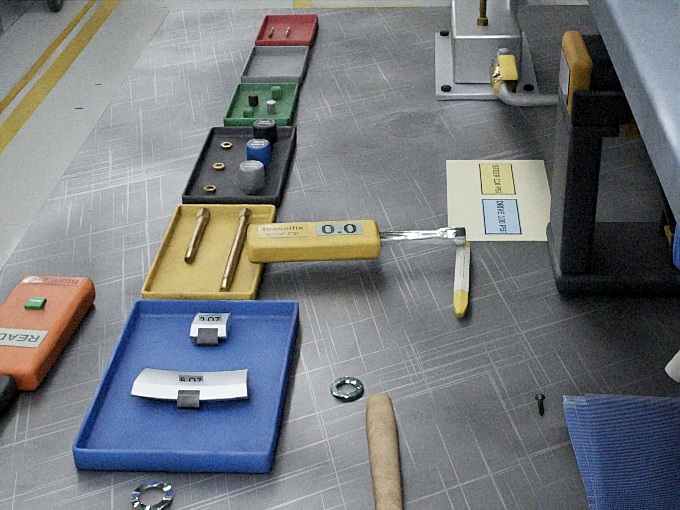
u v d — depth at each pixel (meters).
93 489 0.734
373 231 0.957
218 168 1.142
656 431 0.754
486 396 0.806
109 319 0.912
